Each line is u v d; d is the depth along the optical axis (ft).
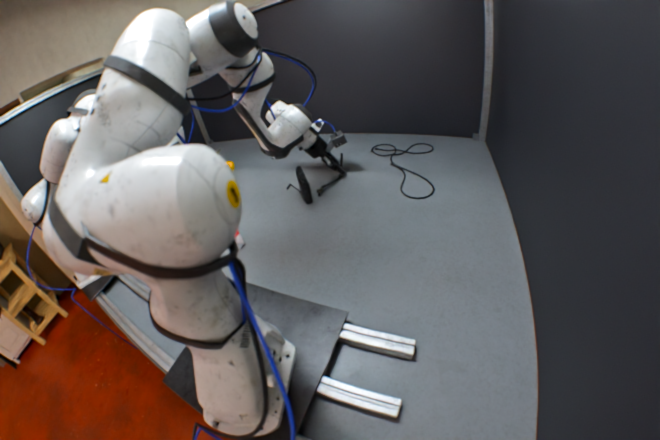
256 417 0.937
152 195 0.462
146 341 1.470
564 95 0.945
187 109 0.794
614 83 0.503
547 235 1.211
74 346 4.185
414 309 1.495
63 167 1.464
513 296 1.359
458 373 1.102
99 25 5.385
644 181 0.417
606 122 0.610
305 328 1.417
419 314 1.458
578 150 0.869
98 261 0.521
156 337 1.601
